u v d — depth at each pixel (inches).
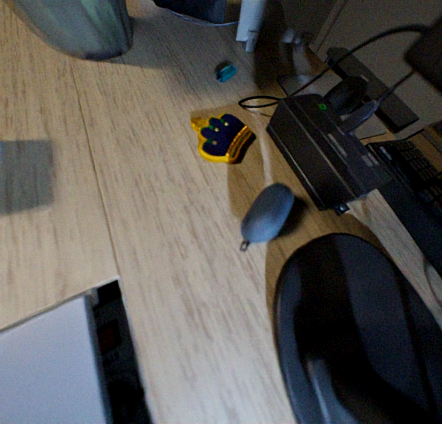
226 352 3.81
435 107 54.60
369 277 4.85
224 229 4.96
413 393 3.89
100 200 4.52
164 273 4.16
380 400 2.59
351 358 3.43
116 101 6.00
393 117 56.73
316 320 4.05
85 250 3.99
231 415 3.42
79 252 3.95
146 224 4.53
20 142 4.67
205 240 4.71
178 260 4.35
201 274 4.34
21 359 3.10
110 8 5.61
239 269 4.60
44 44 6.37
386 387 2.72
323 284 4.45
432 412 3.82
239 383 3.65
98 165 4.89
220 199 5.33
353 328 4.17
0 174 4.24
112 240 4.21
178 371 3.51
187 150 5.81
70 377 3.15
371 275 4.89
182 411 3.29
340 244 5.08
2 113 4.90
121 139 5.41
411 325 4.55
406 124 56.95
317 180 5.49
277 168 6.42
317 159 5.17
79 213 4.28
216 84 7.69
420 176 6.57
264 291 4.52
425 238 6.08
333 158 4.91
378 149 6.84
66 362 3.21
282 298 4.08
